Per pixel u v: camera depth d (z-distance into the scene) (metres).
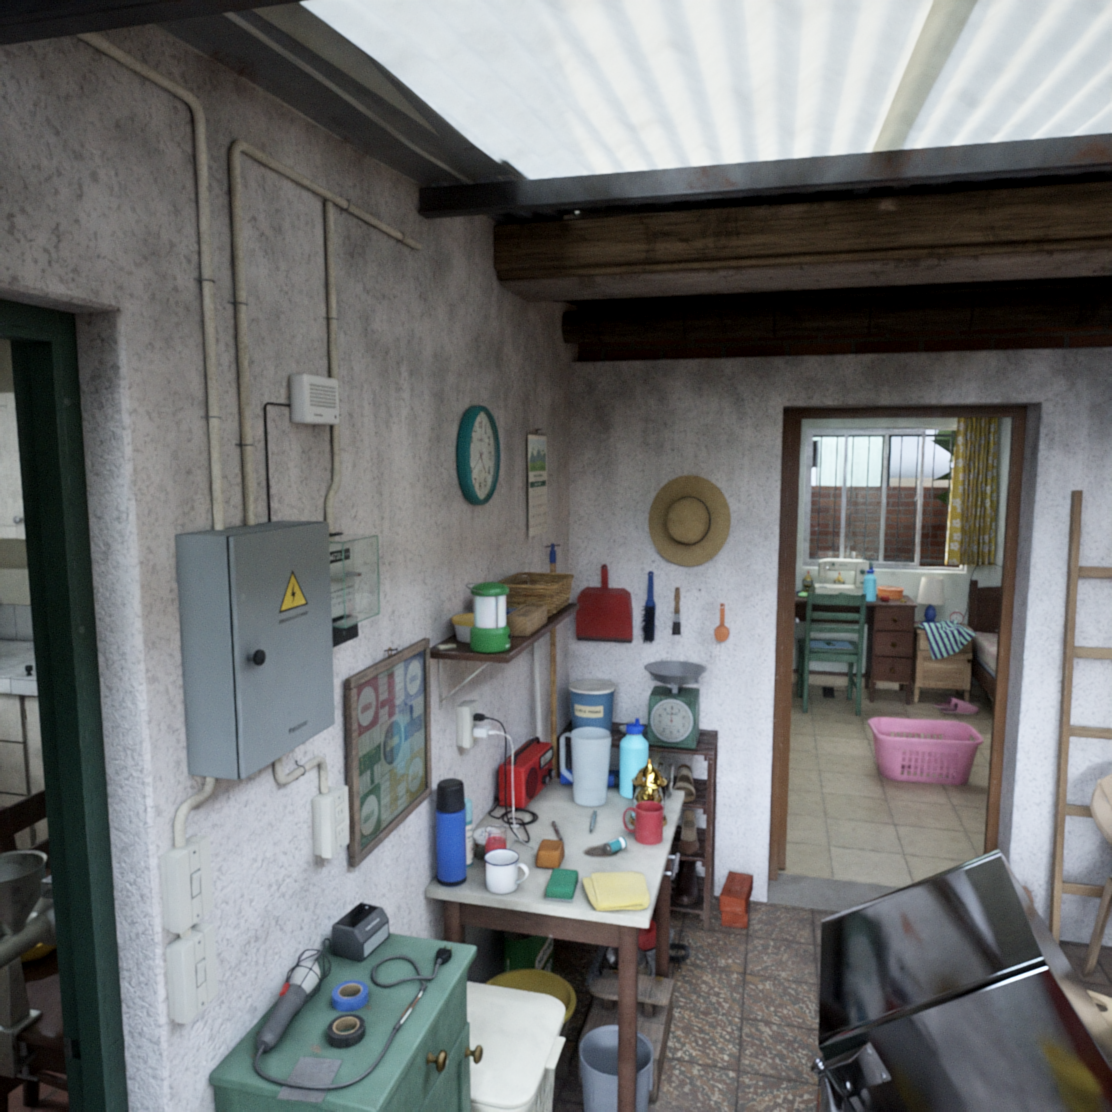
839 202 2.268
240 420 1.365
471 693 2.459
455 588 2.309
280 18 1.107
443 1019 1.547
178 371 1.221
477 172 1.939
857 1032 1.755
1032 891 3.258
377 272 1.808
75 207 1.035
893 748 4.784
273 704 1.311
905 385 3.159
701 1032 2.731
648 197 1.875
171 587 1.221
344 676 1.724
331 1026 1.415
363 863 1.831
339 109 1.506
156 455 1.183
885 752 4.821
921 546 9.251
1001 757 3.407
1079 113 1.583
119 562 1.156
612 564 3.522
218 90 1.287
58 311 1.100
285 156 1.464
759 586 3.381
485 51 1.236
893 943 1.981
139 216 1.138
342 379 1.678
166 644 1.214
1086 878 3.204
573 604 2.763
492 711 2.650
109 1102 1.230
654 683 3.537
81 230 1.045
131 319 1.129
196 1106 1.312
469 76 1.353
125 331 1.120
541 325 3.051
